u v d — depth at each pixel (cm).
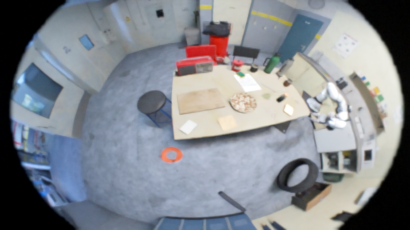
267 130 133.3
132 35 193.8
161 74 188.0
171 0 97.9
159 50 254.0
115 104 153.1
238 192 88.7
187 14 165.5
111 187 73.2
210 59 73.6
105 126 129.9
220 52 177.3
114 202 54.5
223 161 113.7
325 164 80.1
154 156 113.9
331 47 57.0
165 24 191.2
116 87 176.2
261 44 217.8
